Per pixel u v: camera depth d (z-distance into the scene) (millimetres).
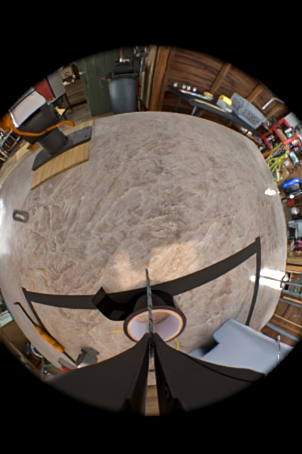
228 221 191
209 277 179
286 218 1413
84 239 163
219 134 218
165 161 186
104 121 182
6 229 128
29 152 845
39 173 147
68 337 133
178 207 181
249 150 238
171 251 175
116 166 176
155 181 181
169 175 184
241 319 183
